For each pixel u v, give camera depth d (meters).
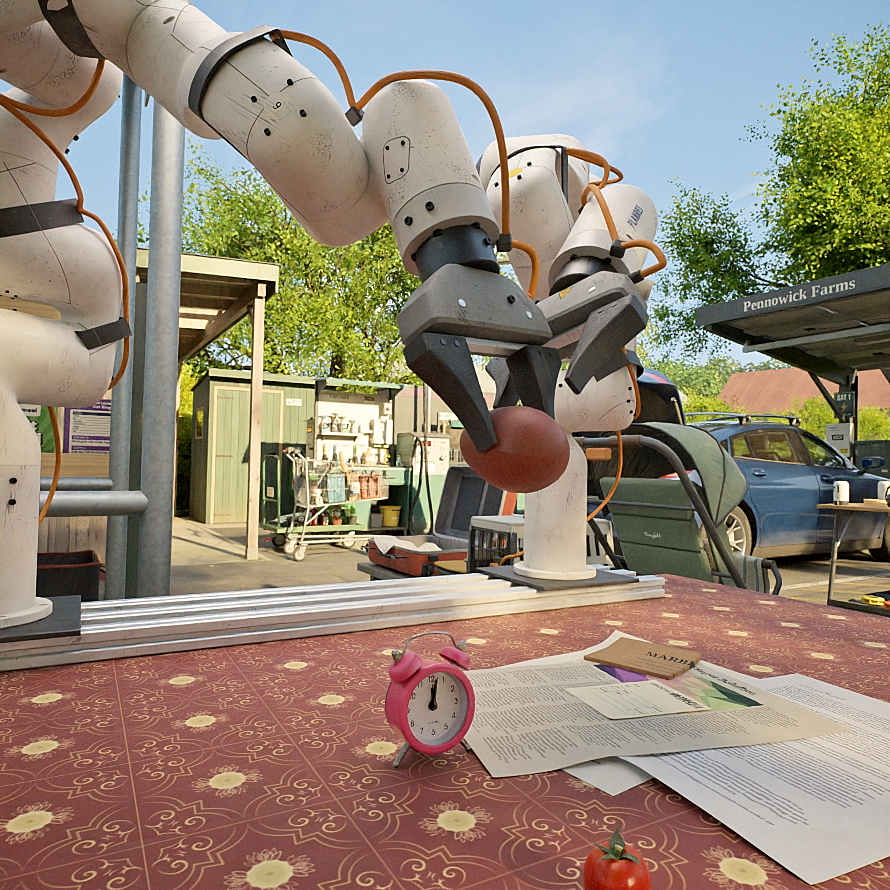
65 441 1.836
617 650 0.701
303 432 10.232
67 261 0.674
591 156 0.671
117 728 0.483
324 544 7.403
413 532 8.446
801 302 7.220
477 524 2.253
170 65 0.529
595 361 0.465
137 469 1.879
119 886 0.305
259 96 0.442
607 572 1.026
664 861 0.333
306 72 0.449
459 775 0.421
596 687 0.590
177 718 0.504
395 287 16.552
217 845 0.339
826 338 7.697
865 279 6.648
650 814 0.378
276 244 15.564
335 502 6.350
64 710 0.516
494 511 3.026
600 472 2.063
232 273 5.951
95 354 0.711
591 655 0.679
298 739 0.470
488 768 0.428
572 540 0.969
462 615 0.842
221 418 9.604
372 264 16.555
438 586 0.916
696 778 0.422
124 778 0.408
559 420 0.979
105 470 1.856
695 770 0.432
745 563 2.075
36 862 0.322
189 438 11.108
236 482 9.699
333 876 0.315
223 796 0.389
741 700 0.562
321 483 6.516
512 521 2.115
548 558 0.968
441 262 0.454
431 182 0.457
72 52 0.575
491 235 0.484
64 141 0.669
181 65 0.522
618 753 0.447
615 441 1.717
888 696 0.587
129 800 0.382
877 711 0.548
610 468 2.083
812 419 22.354
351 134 0.470
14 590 0.642
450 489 3.335
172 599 0.791
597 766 0.436
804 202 17.117
